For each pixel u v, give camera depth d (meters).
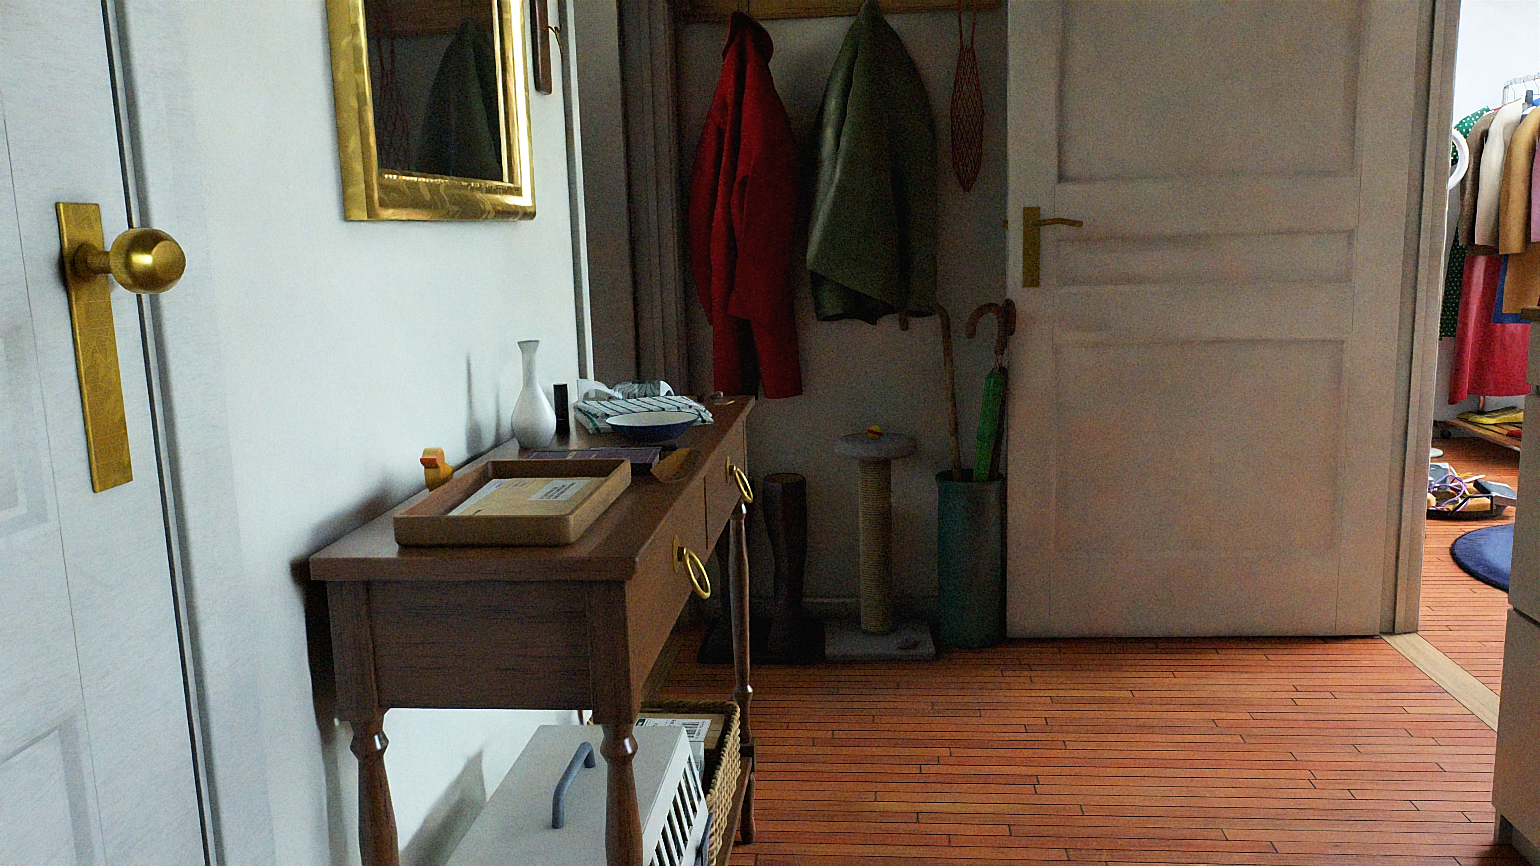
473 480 1.291
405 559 1.056
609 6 2.934
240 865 0.960
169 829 0.890
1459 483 4.388
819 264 2.900
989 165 3.032
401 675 1.100
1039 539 3.040
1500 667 2.818
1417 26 2.814
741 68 2.946
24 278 0.747
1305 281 2.898
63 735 0.789
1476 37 5.343
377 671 1.101
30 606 0.748
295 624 1.081
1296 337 2.917
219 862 0.948
